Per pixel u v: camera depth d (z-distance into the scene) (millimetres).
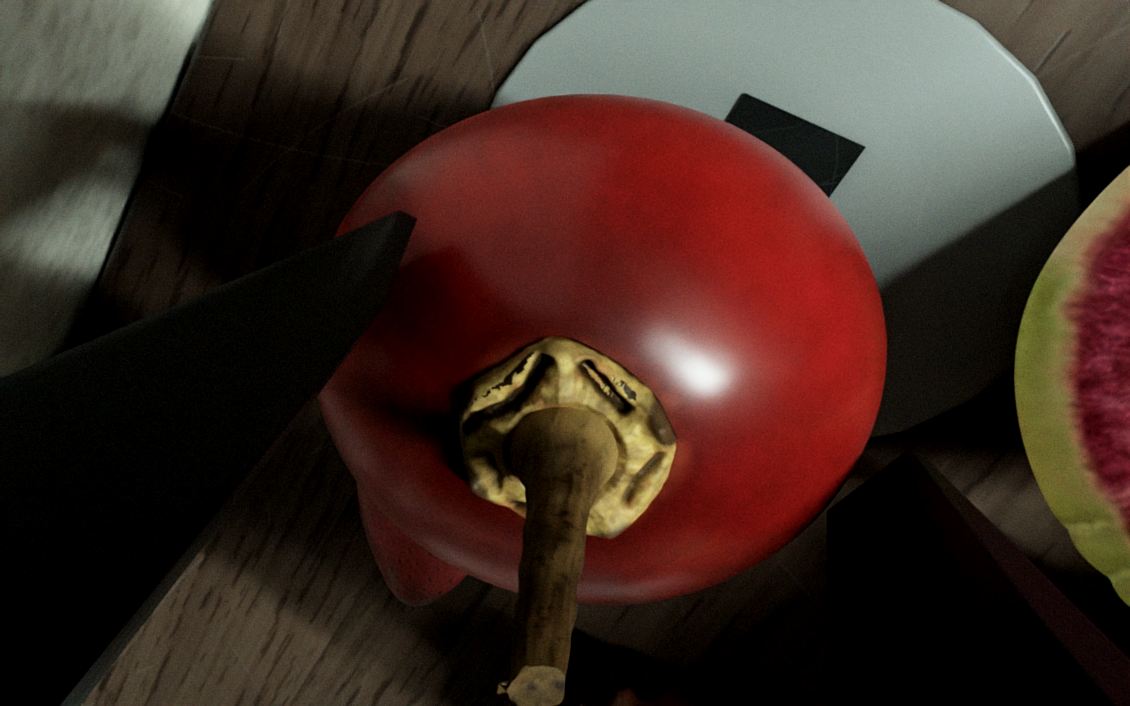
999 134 97
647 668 124
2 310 141
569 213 60
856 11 100
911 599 57
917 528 60
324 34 129
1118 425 72
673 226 60
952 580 55
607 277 57
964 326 101
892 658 56
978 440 105
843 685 58
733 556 61
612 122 69
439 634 138
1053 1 95
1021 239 98
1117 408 73
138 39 131
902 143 101
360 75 128
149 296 149
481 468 55
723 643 120
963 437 105
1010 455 104
